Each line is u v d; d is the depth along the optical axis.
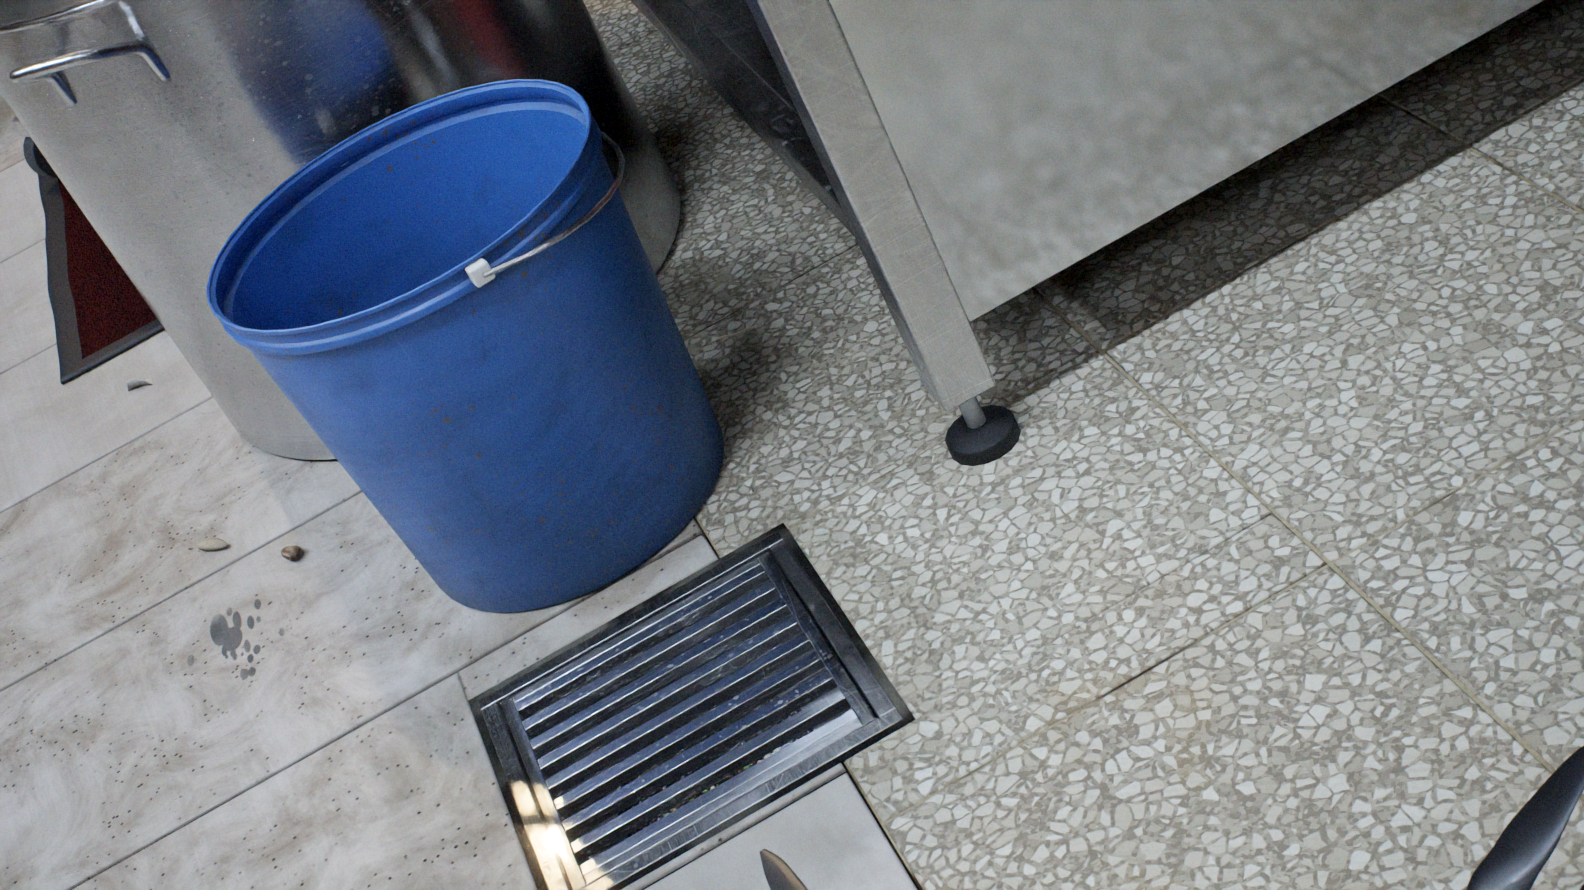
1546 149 1.537
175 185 1.682
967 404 1.494
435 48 1.678
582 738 1.437
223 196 1.681
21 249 2.531
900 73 1.359
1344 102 1.481
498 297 1.413
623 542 1.545
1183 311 1.552
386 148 1.635
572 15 1.821
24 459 2.090
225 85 1.624
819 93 1.338
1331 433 1.387
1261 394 1.445
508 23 1.729
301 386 1.462
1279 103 1.463
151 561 1.840
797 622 1.447
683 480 1.567
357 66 1.646
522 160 1.632
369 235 1.649
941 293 1.432
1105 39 1.397
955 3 1.350
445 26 1.680
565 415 1.476
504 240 1.396
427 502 1.507
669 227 1.914
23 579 1.902
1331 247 1.544
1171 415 1.467
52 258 2.457
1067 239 1.455
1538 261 1.443
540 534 1.519
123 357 2.186
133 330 2.216
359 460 1.503
